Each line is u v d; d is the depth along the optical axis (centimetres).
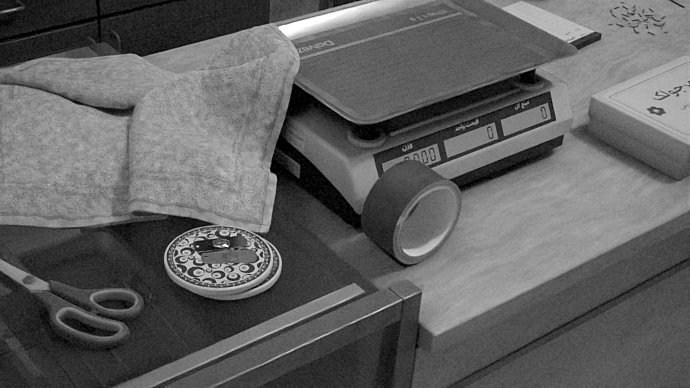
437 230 116.2
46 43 255.2
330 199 119.2
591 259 117.9
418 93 119.8
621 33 166.9
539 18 167.3
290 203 113.5
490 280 113.1
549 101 130.3
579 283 122.8
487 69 125.8
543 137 130.7
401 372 108.4
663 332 143.5
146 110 115.6
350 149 115.5
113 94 122.2
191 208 107.7
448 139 121.4
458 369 115.0
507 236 119.9
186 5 275.1
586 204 126.3
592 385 137.4
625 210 125.8
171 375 92.4
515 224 122.0
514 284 112.8
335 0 364.3
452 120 122.2
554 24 165.8
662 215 125.5
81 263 146.4
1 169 106.6
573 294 123.2
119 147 111.6
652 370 147.0
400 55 127.4
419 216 117.9
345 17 133.6
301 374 128.3
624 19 171.4
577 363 131.9
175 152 109.8
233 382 92.7
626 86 140.2
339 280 116.3
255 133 118.8
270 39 121.9
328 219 120.3
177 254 102.1
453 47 130.1
